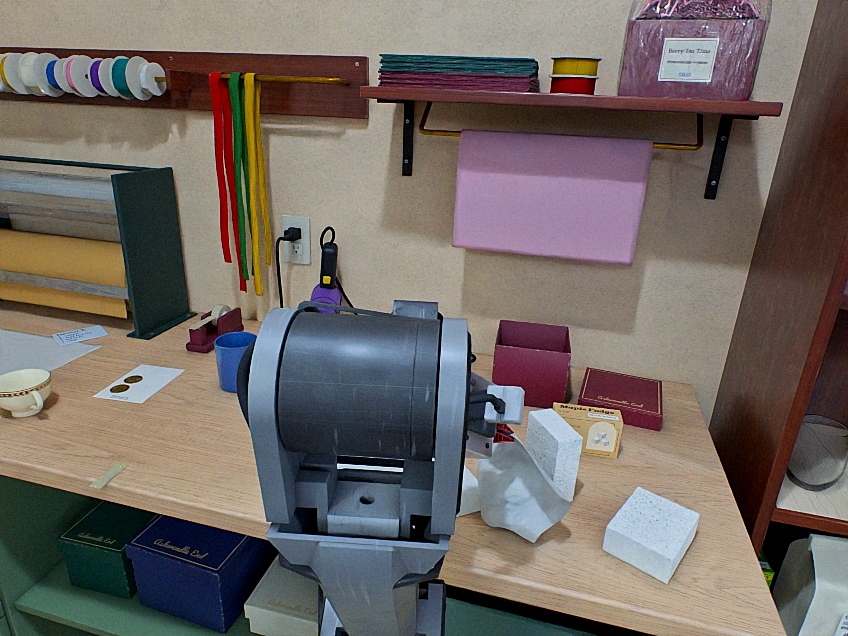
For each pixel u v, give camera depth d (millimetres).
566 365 1031
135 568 1072
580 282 1189
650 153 965
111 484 815
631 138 982
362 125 1198
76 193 1267
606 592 668
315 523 270
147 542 1056
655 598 663
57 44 1322
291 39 1176
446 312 1293
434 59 932
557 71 936
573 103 887
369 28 1129
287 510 236
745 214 1065
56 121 1394
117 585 1108
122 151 1373
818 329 775
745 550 743
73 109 1370
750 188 1048
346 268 1322
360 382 208
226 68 1213
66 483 838
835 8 854
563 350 1167
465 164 1048
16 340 1255
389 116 1177
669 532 712
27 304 1464
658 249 1127
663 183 1084
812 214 837
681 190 1080
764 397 927
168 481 824
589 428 915
